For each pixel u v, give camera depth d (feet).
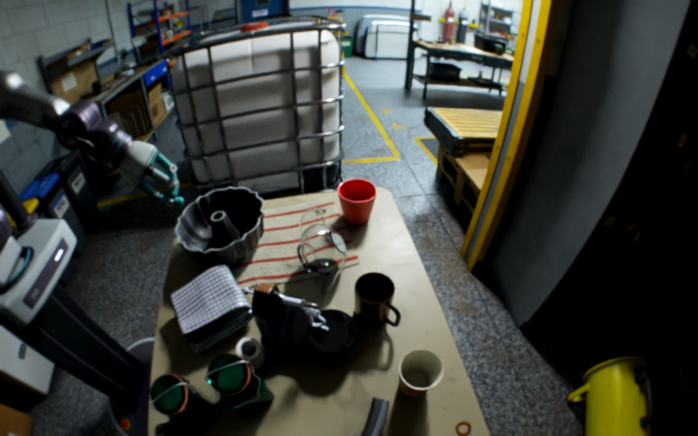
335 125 5.815
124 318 4.390
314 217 2.958
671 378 3.339
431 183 7.626
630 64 1.841
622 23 1.725
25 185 4.124
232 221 2.861
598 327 4.517
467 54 10.949
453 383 1.818
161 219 6.416
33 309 1.136
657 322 4.366
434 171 8.038
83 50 4.925
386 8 16.796
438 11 17.332
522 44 2.997
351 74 14.809
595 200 2.831
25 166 4.087
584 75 2.524
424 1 16.670
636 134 2.044
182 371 1.751
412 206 6.941
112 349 2.513
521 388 3.866
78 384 3.196
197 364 1.813
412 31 11.212
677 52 1.321
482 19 17.987
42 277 1.237
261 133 5.344
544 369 4.056
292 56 4.430
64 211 4.758
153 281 5.098
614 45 1.943
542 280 4.007
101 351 2.307
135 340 4.116
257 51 4.272
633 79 1.873
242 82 4.540
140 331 4.266
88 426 2.735
